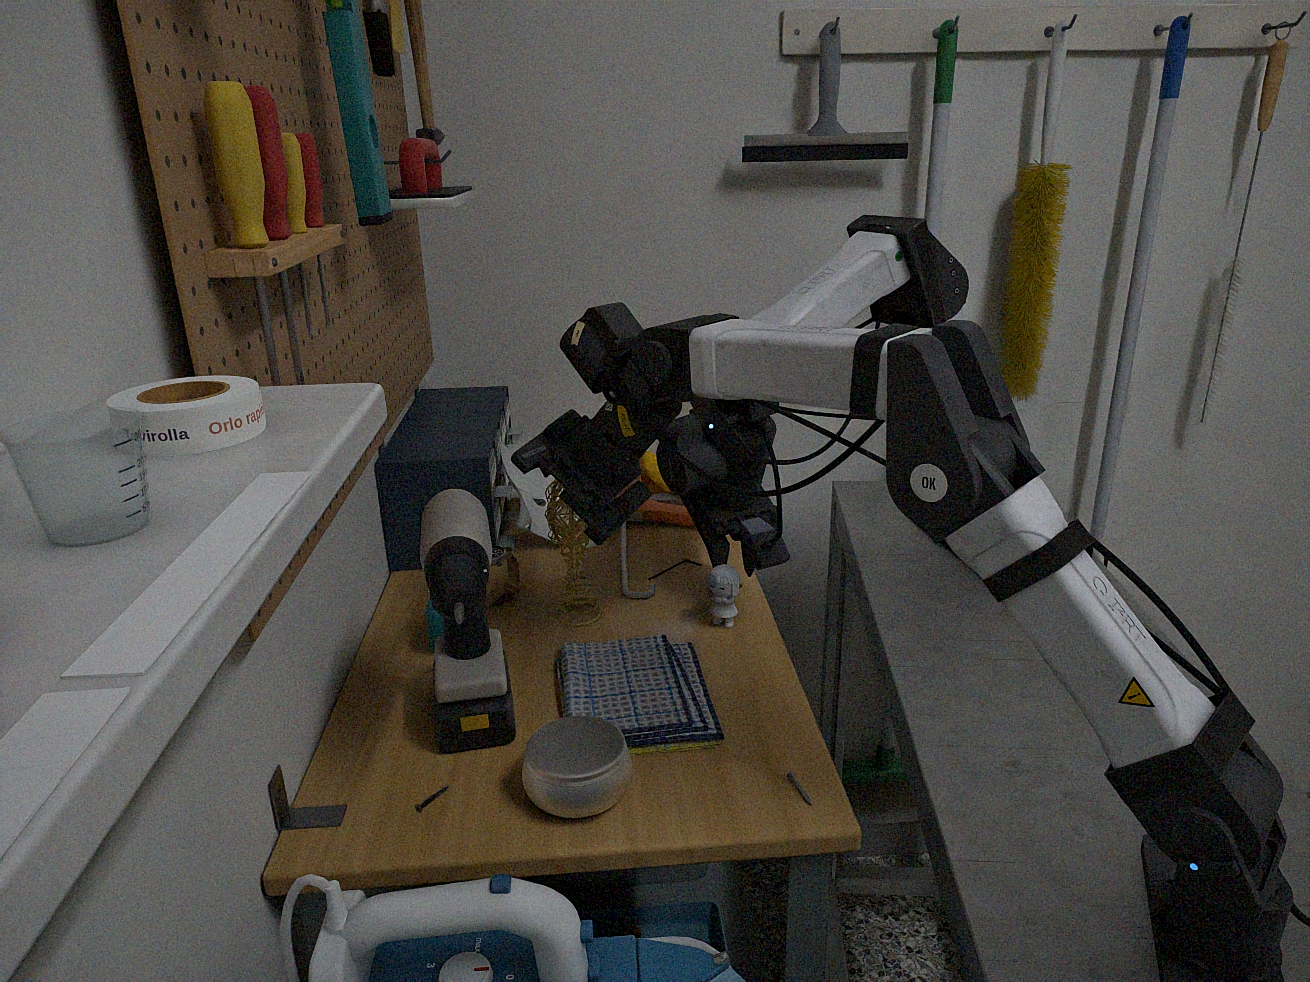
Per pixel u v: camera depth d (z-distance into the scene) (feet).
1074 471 5.379
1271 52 4.446
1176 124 4.702
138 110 1.798
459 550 2.285
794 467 5.225
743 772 2.534
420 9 3.882
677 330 2.359
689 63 4.412
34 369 1.419
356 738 2.713
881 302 3.390
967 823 2.373
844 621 4.882
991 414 2.033
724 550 3.277
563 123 4.464
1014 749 2.651
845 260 3.091
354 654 3.185
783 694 2.882
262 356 2.218
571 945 1.815
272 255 1.936
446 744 2.612
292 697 2.528
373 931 1.759
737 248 4.750
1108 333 5.084
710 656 3.100
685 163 4.577
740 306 4.862
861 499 4.476
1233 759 1.859
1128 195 4.815
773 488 5.262
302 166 2.233
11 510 1.098
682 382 2.397
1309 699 6.144
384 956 1.946
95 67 1.644
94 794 0.652
